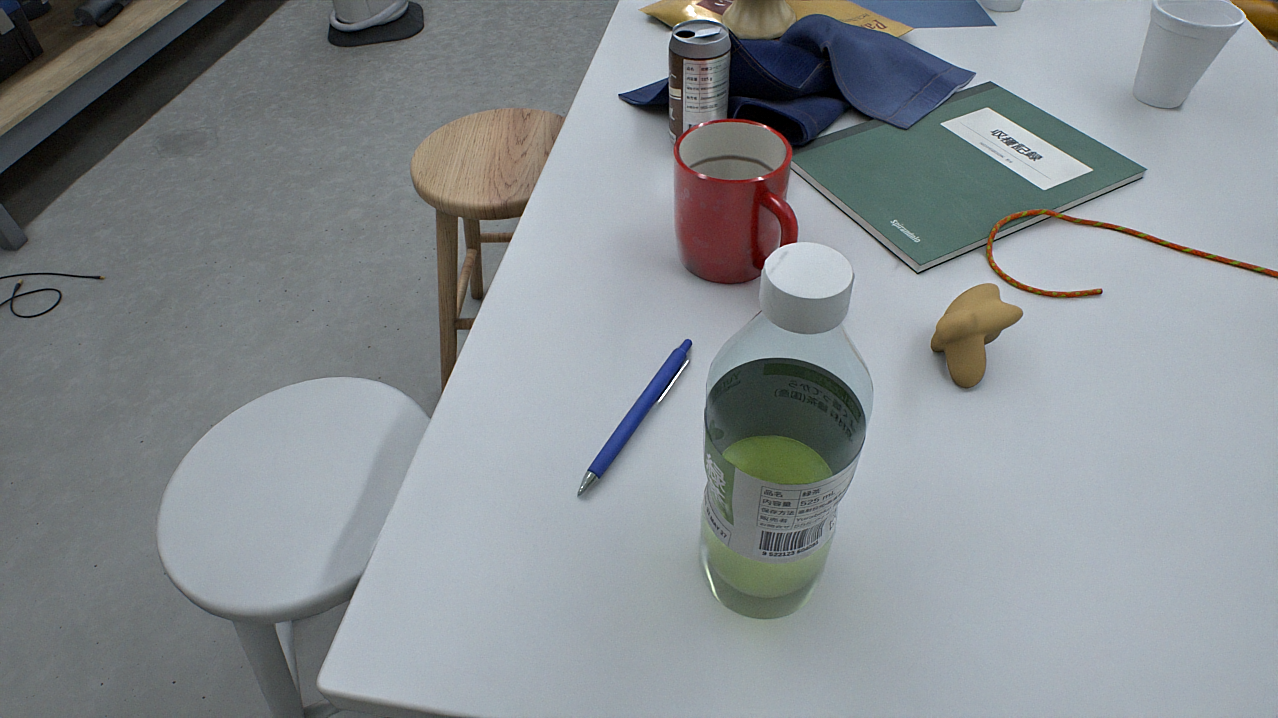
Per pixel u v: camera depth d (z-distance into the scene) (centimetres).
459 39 259.7
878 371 50.9
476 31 263.8
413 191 196.5
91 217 193.6
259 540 74.9
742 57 66.9
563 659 38.1
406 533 43.4
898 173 65.3
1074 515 42.8
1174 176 65.6
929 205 62.0
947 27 87.3
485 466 46.5
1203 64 69.4
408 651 38.6
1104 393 48.9
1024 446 46.2
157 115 230.2
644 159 69.6
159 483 135.1
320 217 189.9
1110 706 35.6
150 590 120.6
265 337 160.5
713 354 52.4
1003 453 45.9
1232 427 46.7
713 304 55.9
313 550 73.9
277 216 190.9
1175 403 48.2
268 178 203.2
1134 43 83.6
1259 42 83.3
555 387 50.7
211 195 198.5
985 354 48.5
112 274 177.0
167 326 163.8
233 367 154.7
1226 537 41.5
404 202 193.2
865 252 59.5
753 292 56.7
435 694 37.1
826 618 39.2
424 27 267.7
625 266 59.2
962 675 36.9
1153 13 69.6
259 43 263.7
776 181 51.3
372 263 176.6
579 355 52.7
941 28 87.2
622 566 41.6
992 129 69.9
